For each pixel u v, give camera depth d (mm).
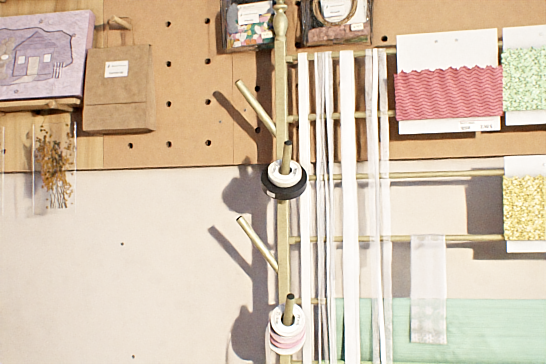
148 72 1822
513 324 1555
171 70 1864
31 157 1939
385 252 1614
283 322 1602
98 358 1906
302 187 1602
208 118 1835
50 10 1950
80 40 1867
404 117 1617
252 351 1816
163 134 1859
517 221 1549
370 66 1647
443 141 1703
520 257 1687
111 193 1923
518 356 1561
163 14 1877
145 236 1895
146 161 1865
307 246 1657
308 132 1692
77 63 1849
